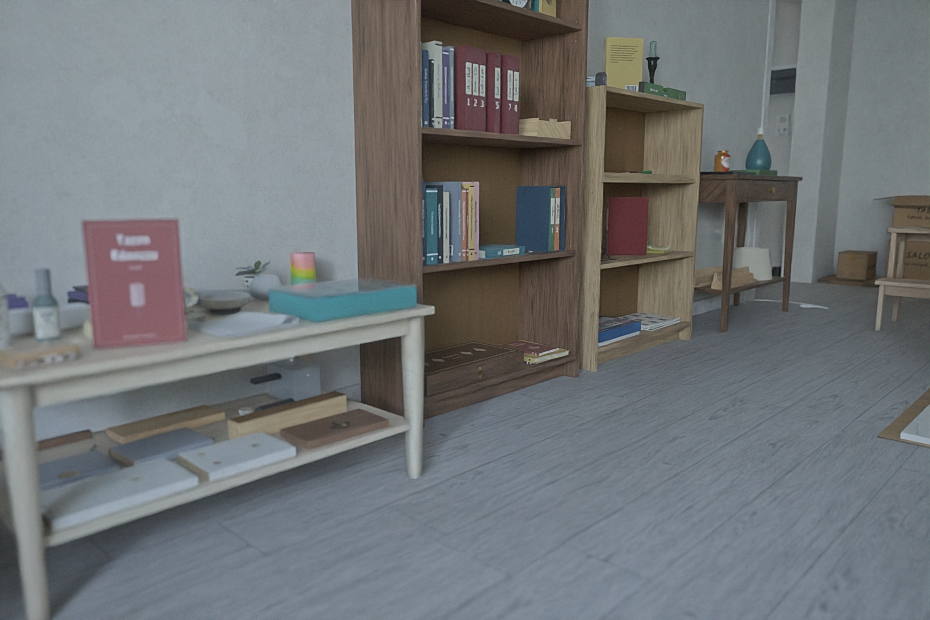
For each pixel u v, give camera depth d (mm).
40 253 1558
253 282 1722
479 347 2454
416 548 1381
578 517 1512
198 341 1282
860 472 1753
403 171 1977
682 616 1163
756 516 1518
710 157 3857
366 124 2063
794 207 3925
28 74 1502
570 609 1182
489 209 2581
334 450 1536
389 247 2059
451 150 2406
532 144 2426
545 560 1337
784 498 1606
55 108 1546
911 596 1221
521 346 2591
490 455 1862
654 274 3353
